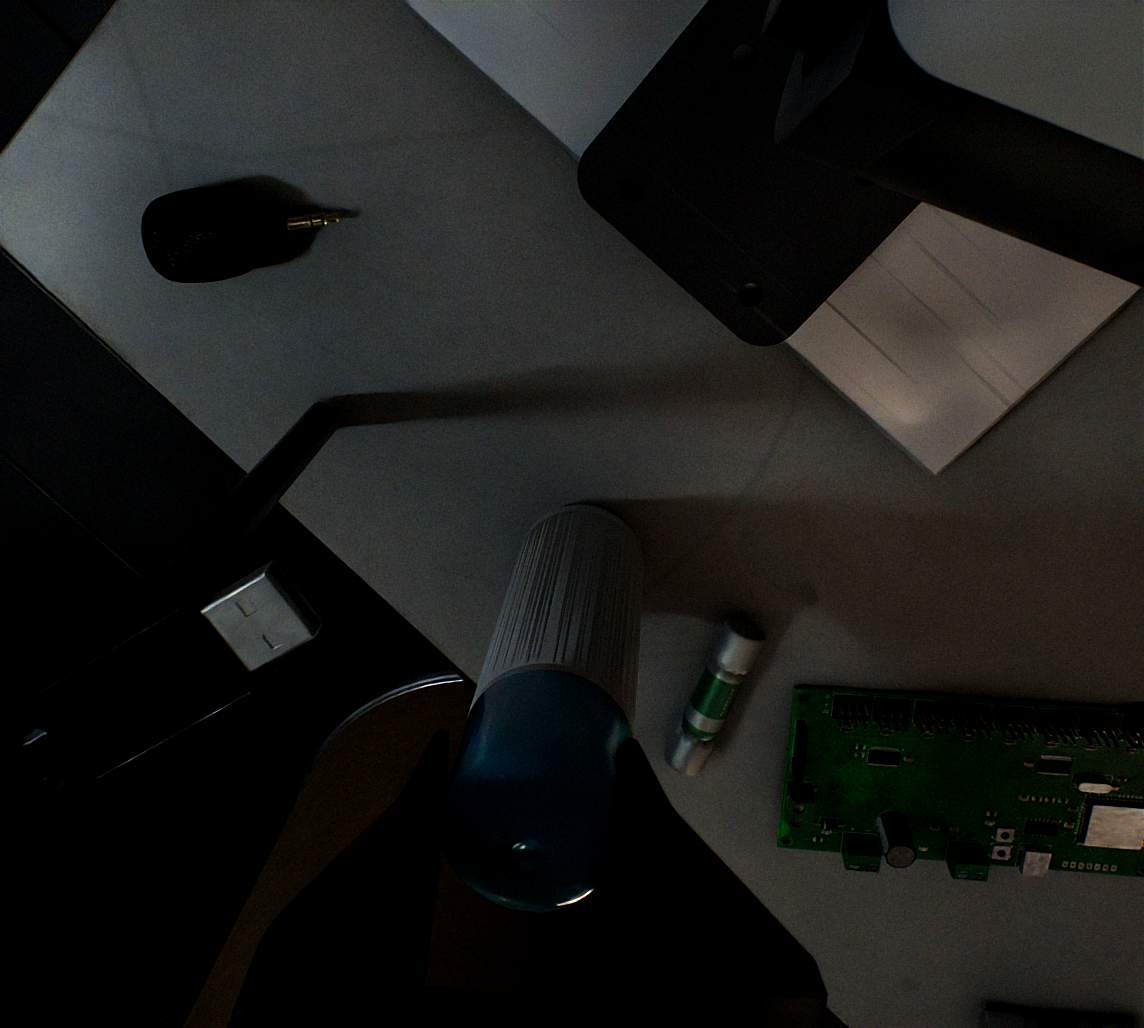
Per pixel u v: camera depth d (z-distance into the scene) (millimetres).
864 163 155
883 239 271
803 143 156
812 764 352
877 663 340
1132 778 342
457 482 332
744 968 171
